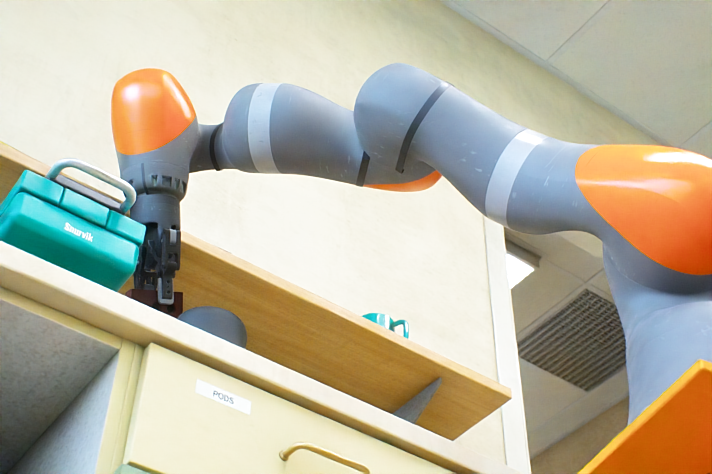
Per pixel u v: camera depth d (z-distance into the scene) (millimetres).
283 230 2287
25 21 2180
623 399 5798
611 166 1374
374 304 2327
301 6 2857
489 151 1477
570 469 5907
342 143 1627
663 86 3604
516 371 2486
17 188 1407
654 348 1233
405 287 2427
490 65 3329
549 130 3315
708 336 1198
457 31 3327
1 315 1156
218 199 2220
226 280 1859
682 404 1045
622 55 3519
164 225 1635
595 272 5120
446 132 1488
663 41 3478
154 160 1649
